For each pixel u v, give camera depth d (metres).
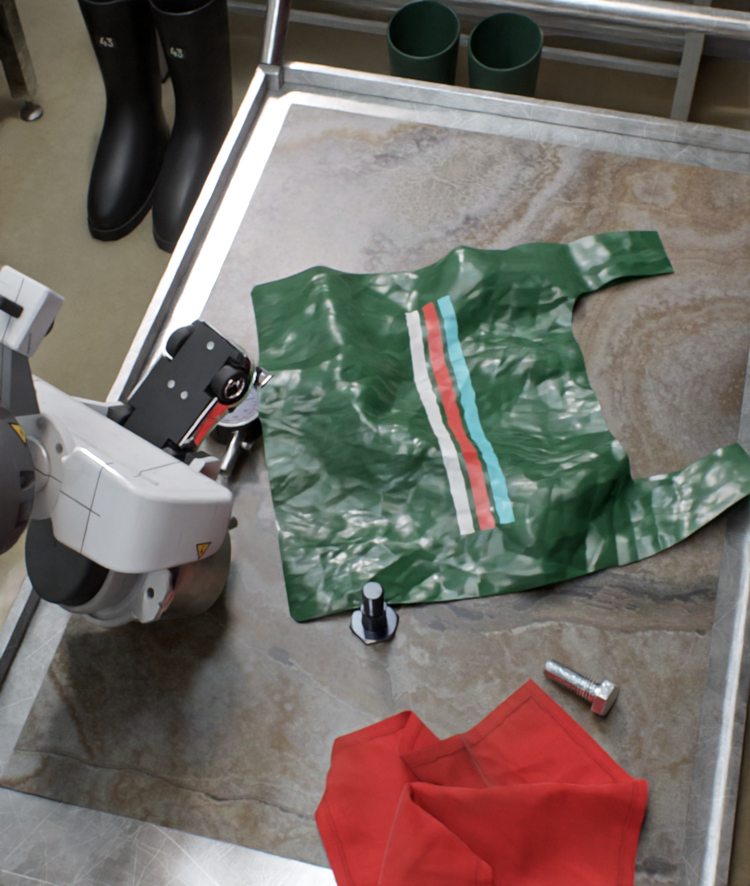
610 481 1.095
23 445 0.722
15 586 2.079
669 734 1.002
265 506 1.123
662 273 1.255
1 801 0.988
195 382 0.849
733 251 1.270
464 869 0.934
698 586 1.071
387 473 1.115
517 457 1.119
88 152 2.616
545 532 1.070
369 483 1.118
